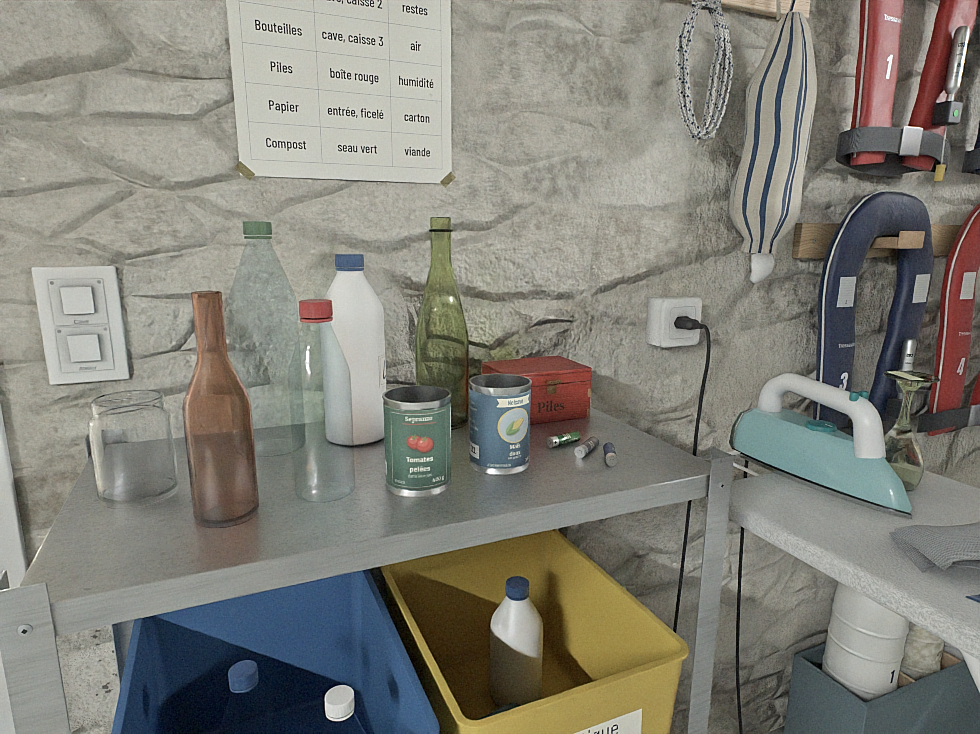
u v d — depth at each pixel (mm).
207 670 899
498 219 978
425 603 1027
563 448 808
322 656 968
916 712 1412
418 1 859
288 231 855
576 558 1018
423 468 650
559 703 706
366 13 836
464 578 1051
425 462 649
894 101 1280
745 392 1280
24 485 790
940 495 866
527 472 727
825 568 711
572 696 703
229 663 910
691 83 1071
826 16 1161
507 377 764
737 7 1060
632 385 1156
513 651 931
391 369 957
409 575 1008
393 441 650
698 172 1116
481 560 1059
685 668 1381
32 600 460
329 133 847
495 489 679
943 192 1402
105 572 511
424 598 1025
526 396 713
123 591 489
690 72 1066
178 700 889
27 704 473
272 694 944
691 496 723
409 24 860
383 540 572
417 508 631
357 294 779
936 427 1460
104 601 484
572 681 1022
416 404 632
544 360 972
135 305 798
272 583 537
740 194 1098
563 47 963
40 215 739
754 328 1253
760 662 1487
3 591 451
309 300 626
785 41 1029
